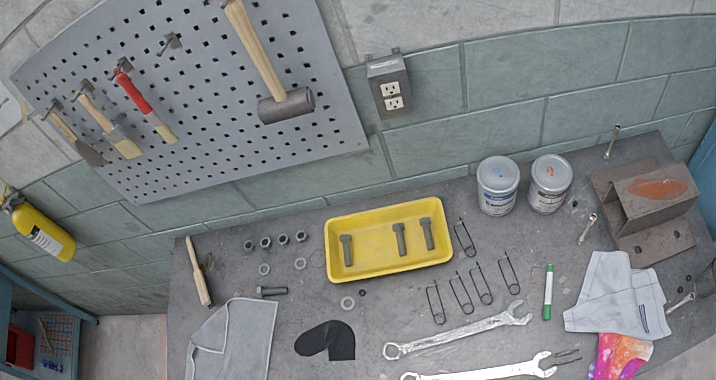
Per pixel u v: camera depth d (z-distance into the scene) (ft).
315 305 3.137
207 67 2.135
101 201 3.111
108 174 2.735
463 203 3.394
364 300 3.088
